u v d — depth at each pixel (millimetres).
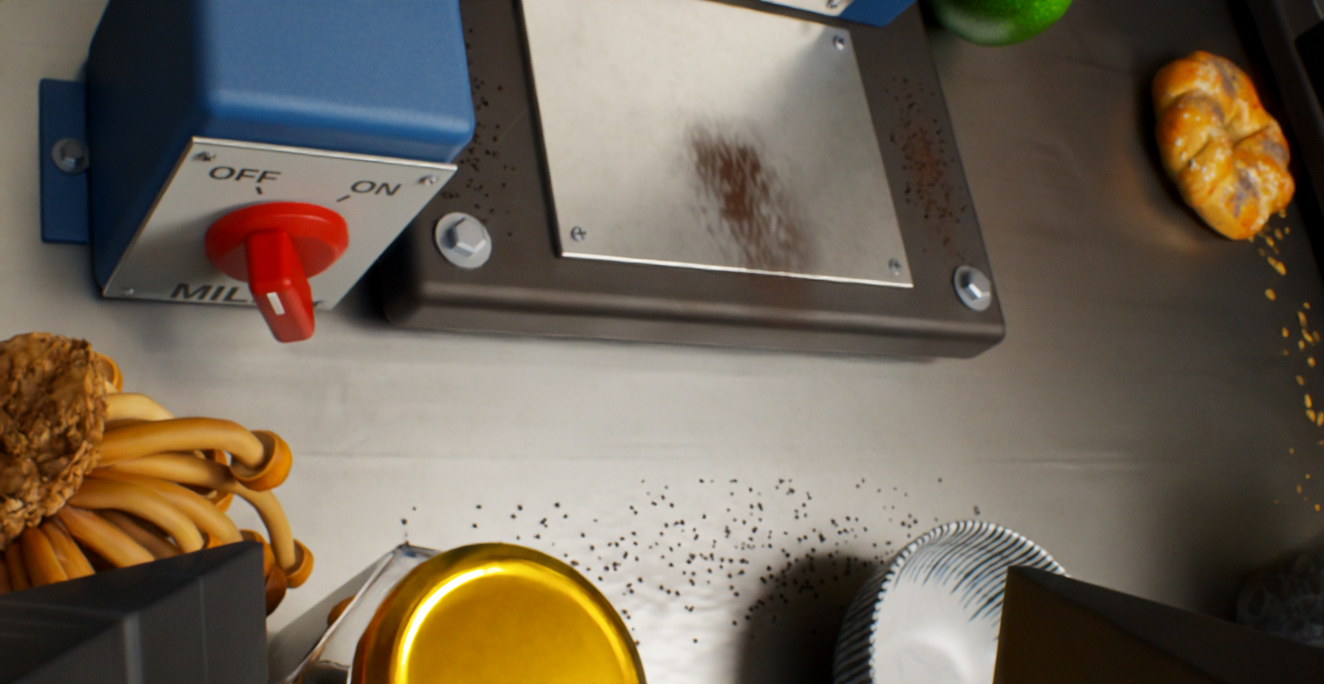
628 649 333
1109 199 676
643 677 334
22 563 300
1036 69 684
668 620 471
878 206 535
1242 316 701
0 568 301
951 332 539
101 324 409
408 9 373
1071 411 608
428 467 447
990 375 590
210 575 94
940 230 552
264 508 368
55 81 424
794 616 497
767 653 486
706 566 486
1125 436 621
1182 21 773
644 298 469
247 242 369
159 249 387
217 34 341
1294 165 781
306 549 385
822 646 499
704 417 508
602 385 491
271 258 367
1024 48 685
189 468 344
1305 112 763
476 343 472
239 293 420
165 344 417
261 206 371
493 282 441
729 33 528
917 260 540
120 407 345
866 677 450
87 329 406
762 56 533
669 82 504
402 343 458
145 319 416
